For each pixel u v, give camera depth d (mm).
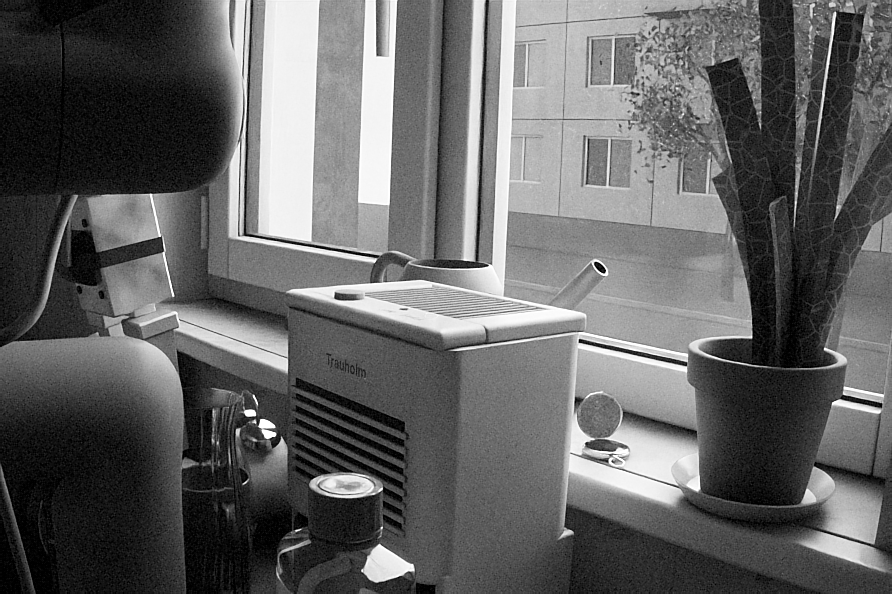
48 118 340
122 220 603
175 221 1373
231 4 1282
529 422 601
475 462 574
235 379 1133
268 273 1243
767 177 600
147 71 358
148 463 490
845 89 560
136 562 493
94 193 383
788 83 593
